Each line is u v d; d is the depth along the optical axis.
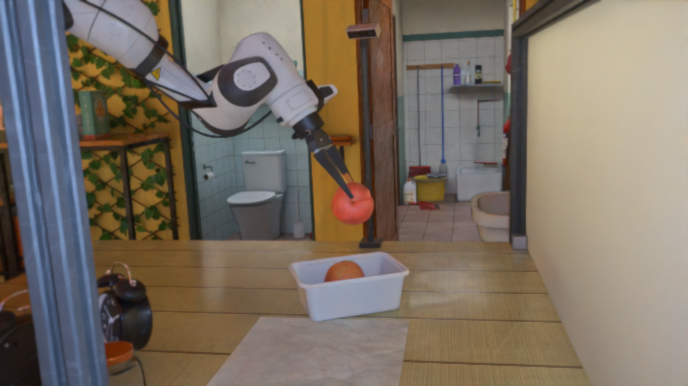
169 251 1.678
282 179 5.263
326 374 0.927
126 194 3.414
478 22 6.672
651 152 0.593
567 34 1.003
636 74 0.638
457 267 1.426
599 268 0.805
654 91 0.583
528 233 1.529
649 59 0.596
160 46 0.929
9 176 4.172
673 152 0.535
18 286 1.425
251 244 1.716
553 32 1.135
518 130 1.541
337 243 1.687
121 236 4.149
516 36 1.413
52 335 0.252
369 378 0.909
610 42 0.738
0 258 4.375
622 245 0.697
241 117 1.096
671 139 0.540
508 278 1.333
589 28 0.847
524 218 1.571
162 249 1.703
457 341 1.025
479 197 2.586
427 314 1.148
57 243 0.241
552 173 1.164
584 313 0.899
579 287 0.932
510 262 1.447
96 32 0.975
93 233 4.190
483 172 6.830
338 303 1.132
